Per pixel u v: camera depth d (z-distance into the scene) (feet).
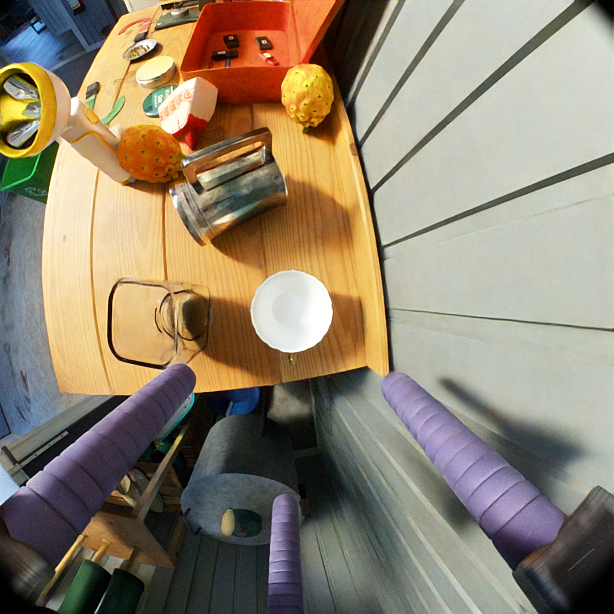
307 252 0.988
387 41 0.454
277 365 0.973
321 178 1.001
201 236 0.724
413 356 0.757
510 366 0.350
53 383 2.908
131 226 0.852
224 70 0.672
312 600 0.957
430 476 0.606
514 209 0.319
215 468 1.470
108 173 0.681
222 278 0.928
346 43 0.691
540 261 0.269
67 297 0.782
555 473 0.182
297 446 3.814
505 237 0.343
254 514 1.333
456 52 0.266
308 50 0.610
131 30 0.747
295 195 0.980
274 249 0.965
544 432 0.235
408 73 0.461
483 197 0.377
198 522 1.290
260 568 1.387
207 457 1.670
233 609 0.812
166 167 0.741
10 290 2.638
